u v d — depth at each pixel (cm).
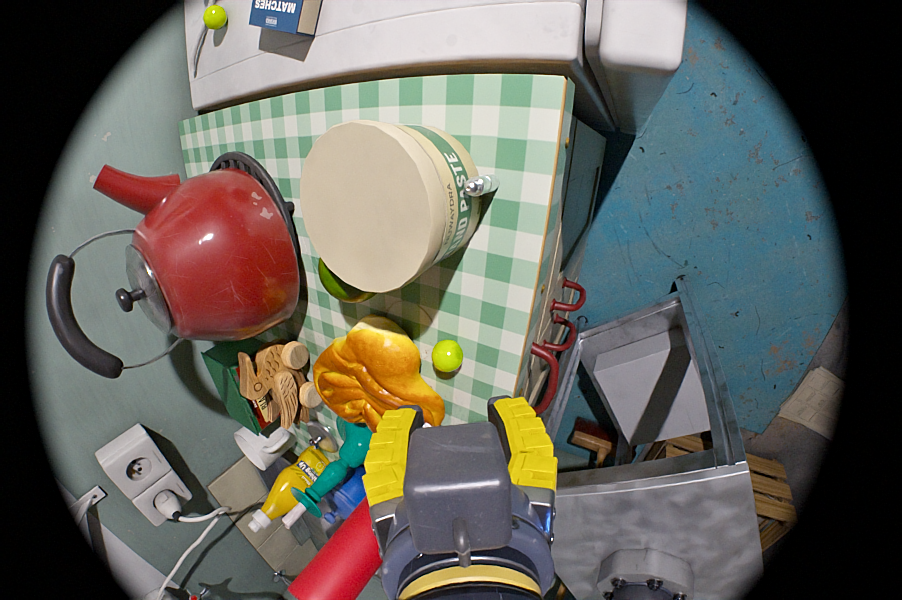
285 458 65.7
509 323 25.3
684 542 39.3
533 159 19.2
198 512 54.7
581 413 127.0
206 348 50.8
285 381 38.9
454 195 18.3
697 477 34.8
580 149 37.6
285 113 26.6
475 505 6.4
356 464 40.6
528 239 21.7
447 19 18.8
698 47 59.2
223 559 62.1
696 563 39.7
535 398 73.2
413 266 18.5
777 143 59.3
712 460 35.4
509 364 27.1
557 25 16.1
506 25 17.4
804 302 70.1
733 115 62.5
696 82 63.7
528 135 18.6
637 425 89.2
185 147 37.1
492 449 7.3
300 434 56.6
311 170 19.0
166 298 25.0
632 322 87.4
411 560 7.8
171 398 46.6
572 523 49.0
